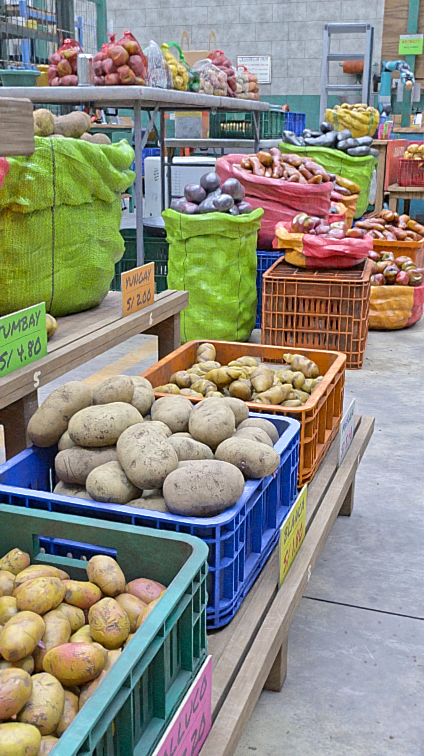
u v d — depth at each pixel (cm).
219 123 486.1
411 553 159.3
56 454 121.7
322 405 148.5
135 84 307.7
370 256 347.1
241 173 323.1
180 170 656.9
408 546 162.0
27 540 97.7
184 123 496.3
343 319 278.8
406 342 319.0
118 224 162.9
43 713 68.3
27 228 144.7
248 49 964.8
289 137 438.3
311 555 115.6
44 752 67.0
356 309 277.0
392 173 530.9
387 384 266.0
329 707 116.5
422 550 160.5
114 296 177.9
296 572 111.1
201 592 88.8
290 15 939.3
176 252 298.6
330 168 430.2
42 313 124.6
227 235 289.4
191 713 75.6
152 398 128.6
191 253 293.1
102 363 287.3
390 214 384.6
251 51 964.3
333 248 280.2
